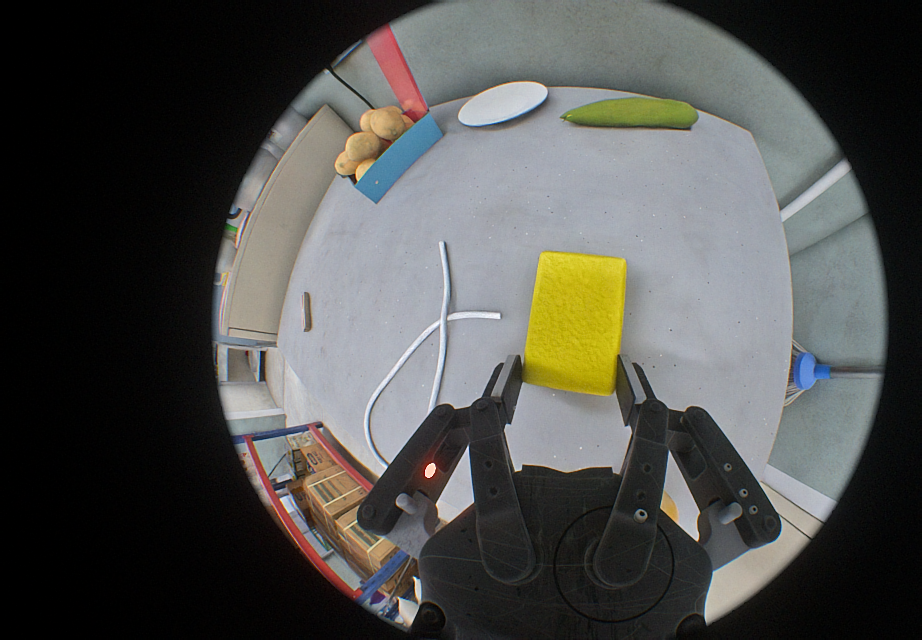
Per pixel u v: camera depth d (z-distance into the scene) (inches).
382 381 6.33
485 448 2.30
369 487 30.63
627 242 6.04
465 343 6.25
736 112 5.62
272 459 32.58
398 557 18.68
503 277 6.40
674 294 5.61
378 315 6.97
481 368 6.05
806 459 7.21
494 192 7.03
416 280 6.90
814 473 5.82
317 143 7.69
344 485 26.93
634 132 6.75
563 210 6.50
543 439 5.50
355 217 8.44
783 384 4.54
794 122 3.59
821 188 4.99
